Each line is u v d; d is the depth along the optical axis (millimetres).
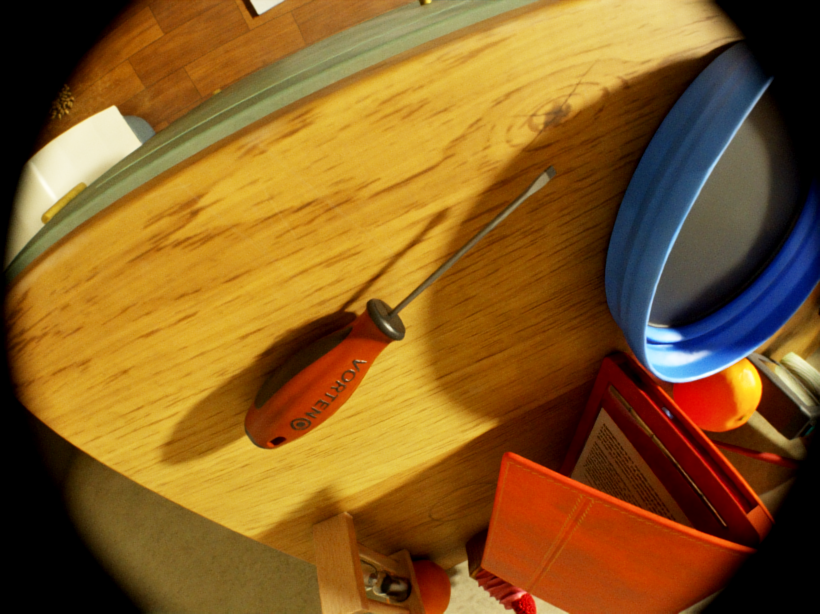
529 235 141
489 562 255
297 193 107
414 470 221
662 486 180
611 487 227
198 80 681
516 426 225
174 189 96
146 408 136
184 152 115
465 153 115
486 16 117
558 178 130
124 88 641
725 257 181
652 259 124
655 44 109
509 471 168
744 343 202
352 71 117
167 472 161
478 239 118
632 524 141
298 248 117
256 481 183
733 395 208
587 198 139
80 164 449
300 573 420
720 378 215
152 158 121
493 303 157
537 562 212
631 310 143
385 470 211
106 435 138
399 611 244
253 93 153
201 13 614
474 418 206
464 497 267
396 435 193
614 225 146
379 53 116
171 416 142
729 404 210
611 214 147
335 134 101
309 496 206
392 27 163
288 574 423
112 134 524
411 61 96
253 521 207
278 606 397
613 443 218
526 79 106
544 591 235
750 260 194
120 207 96
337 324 139
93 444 138
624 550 155
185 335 123
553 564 202
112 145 518
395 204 118
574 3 97
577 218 143
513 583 257
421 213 122
